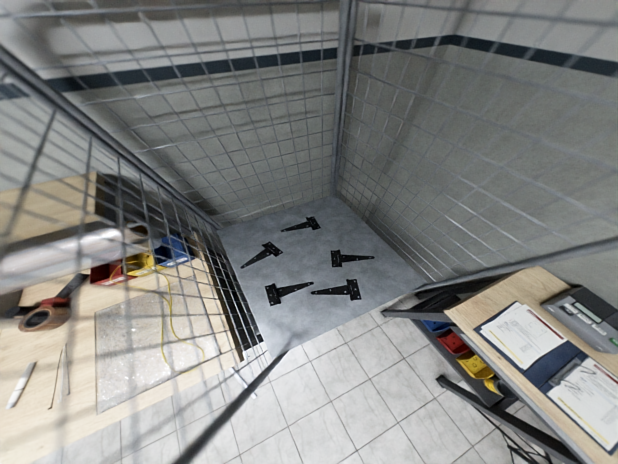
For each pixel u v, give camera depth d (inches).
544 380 20.02
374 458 40.13
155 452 40.82
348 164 36.55
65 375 6.30
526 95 20.60
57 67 12.28
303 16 16.26
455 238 39.33
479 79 23.07
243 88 19.05
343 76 19.71
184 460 7.72
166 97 17.29
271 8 15.13
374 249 31.91
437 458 40.08
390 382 47.57
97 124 15.46
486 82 22.70
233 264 30.41
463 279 21.26
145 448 41.18
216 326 25.06
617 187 18.85
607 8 14.71
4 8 10.01
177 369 22.35
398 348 51.87
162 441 41.78
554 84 18.69
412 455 40.35
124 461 40.09
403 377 48.14
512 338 22.28
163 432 42.60
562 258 12.55
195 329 24.86
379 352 51.35
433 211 40.37
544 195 23.83
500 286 26.13
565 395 19.20
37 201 16.96
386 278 28.86
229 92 18.87
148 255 31.17
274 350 23.42
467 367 36.57
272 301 26.82
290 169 31.51
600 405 18.75
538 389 19.60
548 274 27.13
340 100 21.85
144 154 20.69
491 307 24.50
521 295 25.39
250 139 24.08
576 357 21.20
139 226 24.69
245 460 40.07
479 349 23.24
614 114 16.87
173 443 41.59
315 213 36.78
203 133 21.23
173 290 27.96
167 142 20.57
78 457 40.46
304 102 20.69
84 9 12.01
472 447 40.98
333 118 26.27
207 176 26.30
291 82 20.30
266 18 15.49
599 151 18.59
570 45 16.85
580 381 19.85
